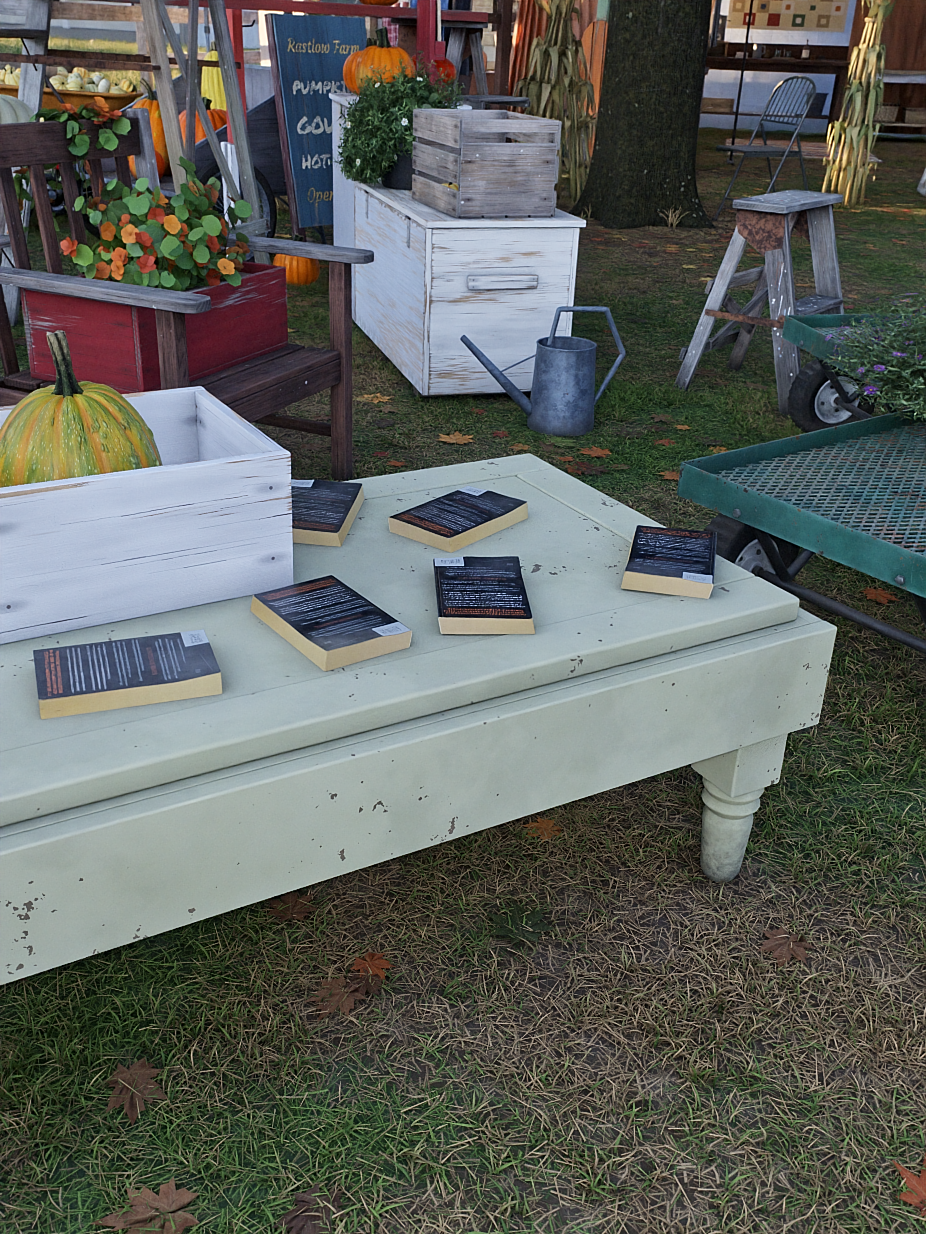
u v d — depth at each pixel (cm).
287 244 290.6
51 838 107.0
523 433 352.8
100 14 1149.1
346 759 120.3
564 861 171.8
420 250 361.8
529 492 183.4
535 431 355.5
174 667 125.5
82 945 113.1
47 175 674.4
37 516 129.0
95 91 724.2
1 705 121.3
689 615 145.8
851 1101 136.0
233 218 284.4
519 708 130.5
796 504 222.5
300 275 528.0
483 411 373.1
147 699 122.4
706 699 144.7
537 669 133.4
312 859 123.2
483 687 130.4
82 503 130.9
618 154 741.8
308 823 121.0
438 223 352.4
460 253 359.2
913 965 156.0
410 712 126.6
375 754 121.8
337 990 147.2
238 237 284.1
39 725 118.2
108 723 119.0
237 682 127.3
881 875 172.7
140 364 248.7
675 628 142.6
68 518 130.8
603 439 350.1
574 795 139.6
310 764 119.0
